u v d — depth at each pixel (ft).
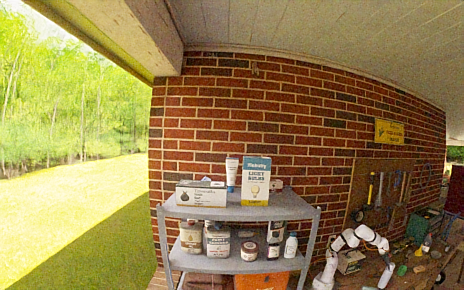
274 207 2.488
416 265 2.464
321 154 3.651
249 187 2.513
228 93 3.444
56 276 3.373
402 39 1.896
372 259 3.493
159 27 1.949
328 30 2.431
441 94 3.177
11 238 3.429
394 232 4.031
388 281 2.368
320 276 3.029
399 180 3.697
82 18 1.649
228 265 2.301
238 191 3.259
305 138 3.608
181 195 2.302
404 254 3.168
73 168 28.380
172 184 3.426
